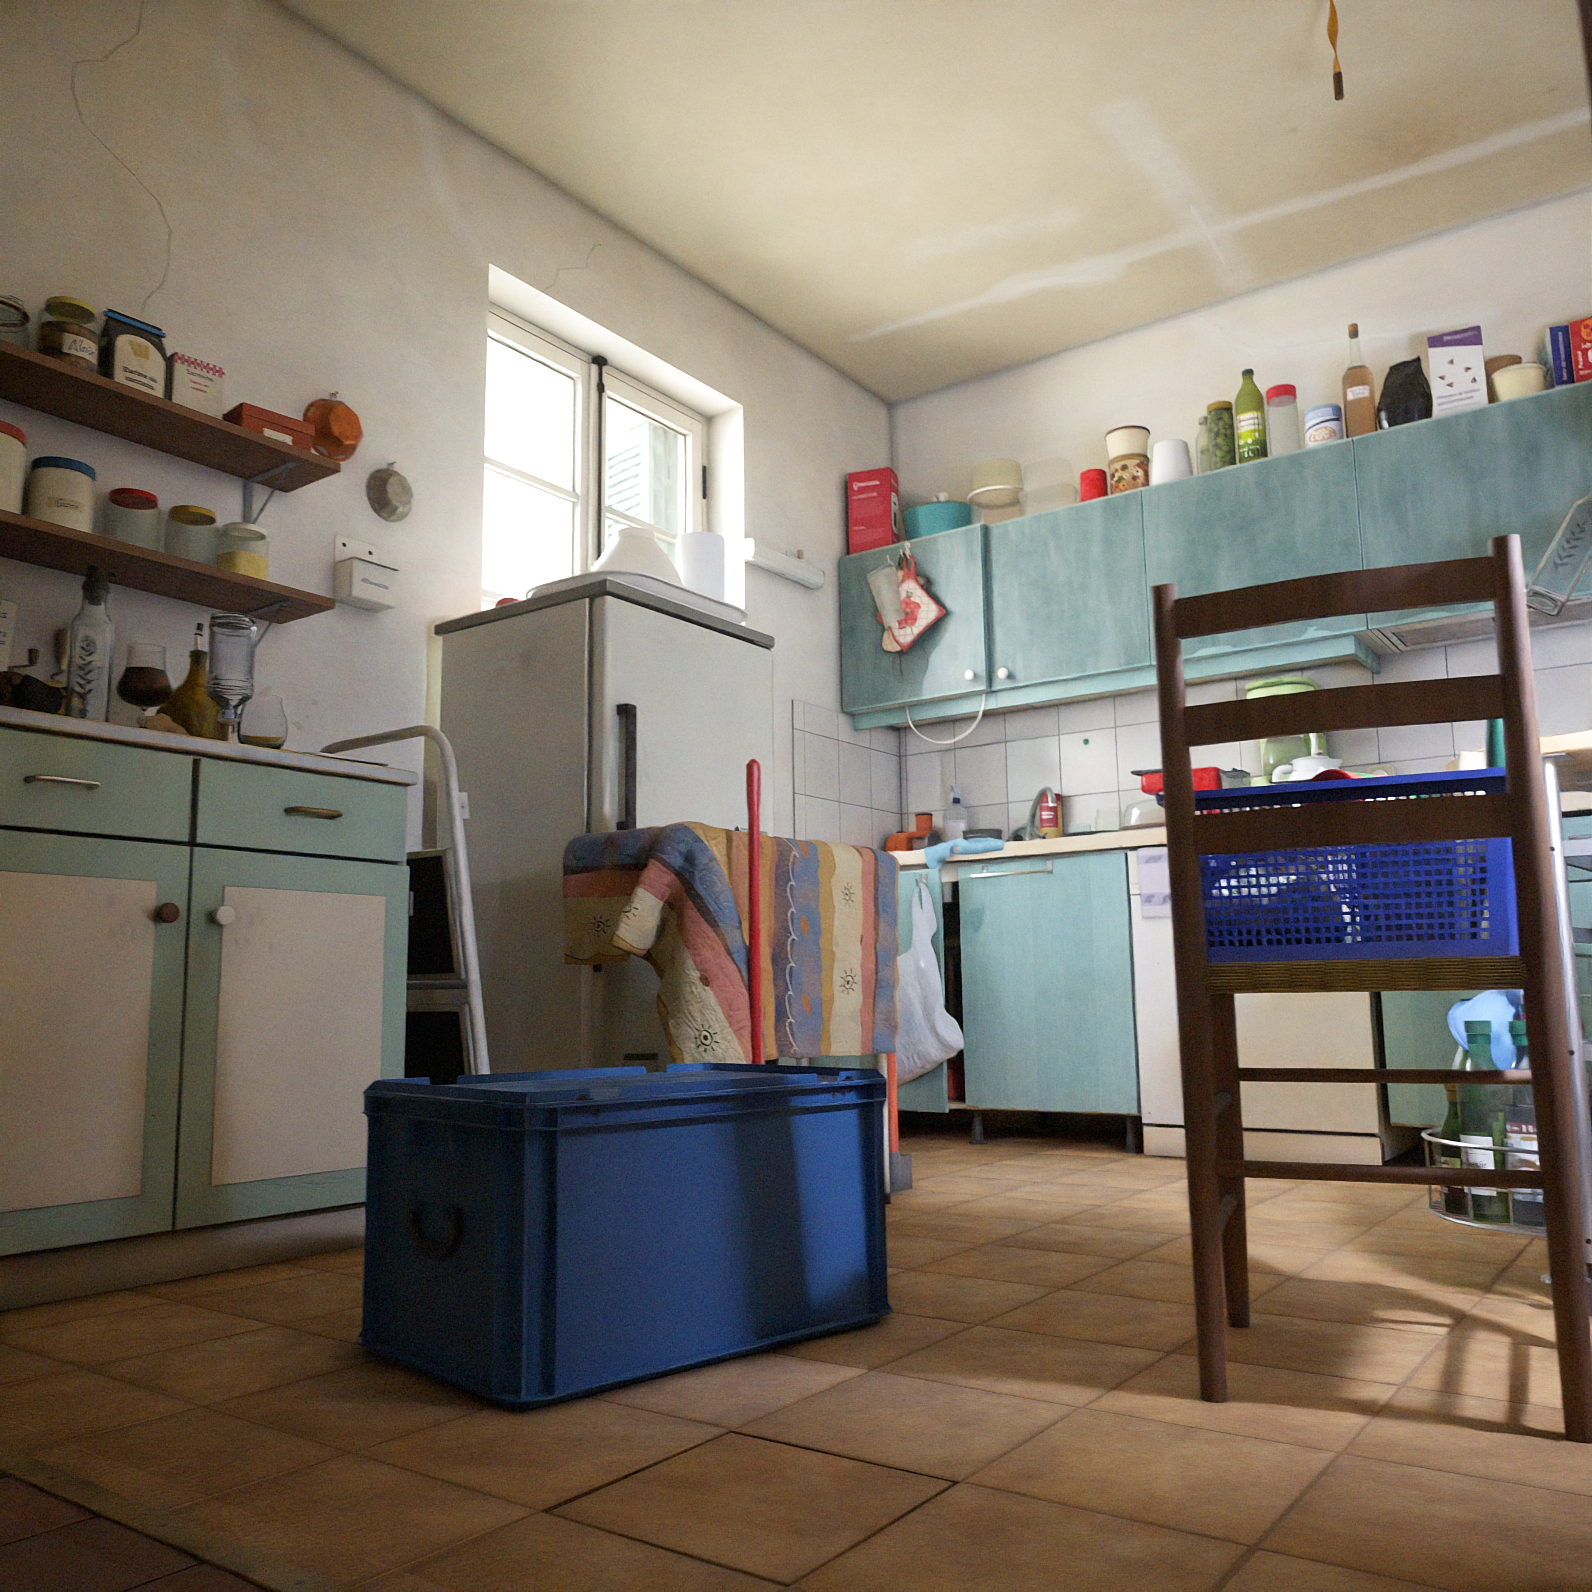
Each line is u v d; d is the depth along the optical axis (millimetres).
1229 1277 1719
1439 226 3861
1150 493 3973
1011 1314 1799
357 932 2370
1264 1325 1718
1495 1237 2299
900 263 4032
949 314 4338
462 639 3021
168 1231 2063
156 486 2605
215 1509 1131
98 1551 1044
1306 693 1407
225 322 2762
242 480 2761
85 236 2534
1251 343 4200
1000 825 4532
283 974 2244
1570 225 3691
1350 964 1393
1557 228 3710
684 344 4018
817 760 4370
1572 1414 1256
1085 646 4045
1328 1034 3273
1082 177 3615
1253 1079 1742
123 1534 1078
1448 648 3756
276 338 2859
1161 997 3531
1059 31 3062
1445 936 1432
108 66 2603
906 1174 2989
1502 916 1409
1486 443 3437
